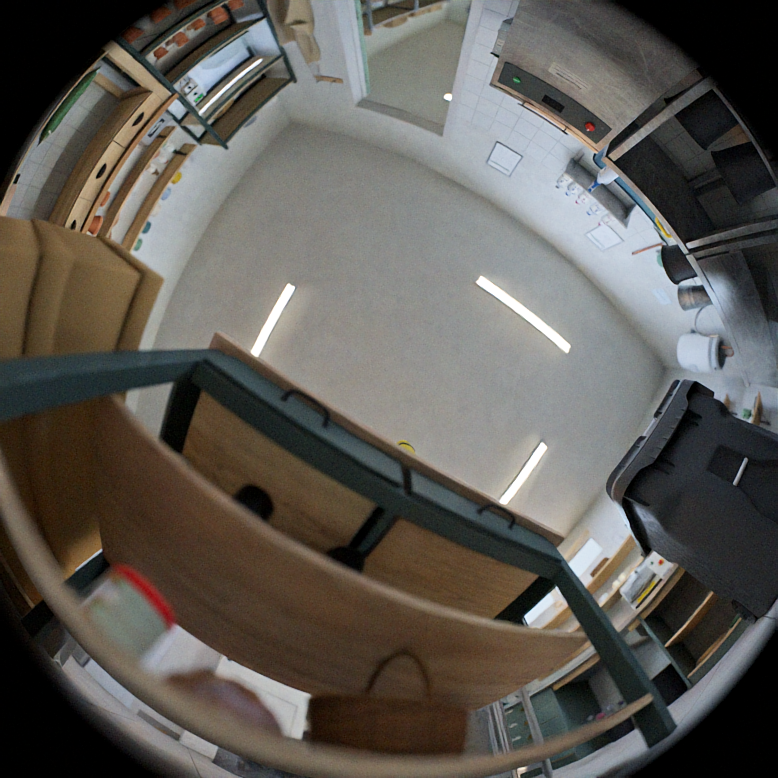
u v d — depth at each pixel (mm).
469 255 2302
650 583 1076
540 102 550
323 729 167
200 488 338
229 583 367
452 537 624
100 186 585
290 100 1636
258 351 2400
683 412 806
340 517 655
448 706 225
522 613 680
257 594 368
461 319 2391
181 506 345
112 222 1032
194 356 573
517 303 2296
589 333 2372
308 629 378
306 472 639
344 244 2308
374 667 397
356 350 2446
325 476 639
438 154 1892
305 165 2170
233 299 2388
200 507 344
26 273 107
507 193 1937
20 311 121
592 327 2361
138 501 351
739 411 1095
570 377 2441
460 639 377
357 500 647
